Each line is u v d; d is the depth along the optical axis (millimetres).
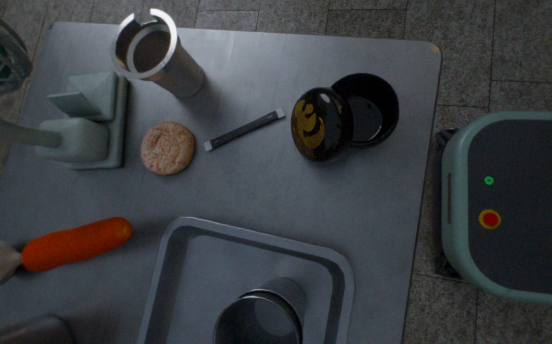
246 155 368
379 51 351
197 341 345
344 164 340
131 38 342
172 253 351
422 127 327
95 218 403
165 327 353
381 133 328
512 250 712
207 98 393
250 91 381
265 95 375
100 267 390
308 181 346
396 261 312
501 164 745
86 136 358
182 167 377
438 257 908
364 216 326
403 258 311
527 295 692
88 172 417
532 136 739
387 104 324
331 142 286
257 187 359
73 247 328
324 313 319
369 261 318
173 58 318
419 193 318
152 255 376
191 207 374
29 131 317
